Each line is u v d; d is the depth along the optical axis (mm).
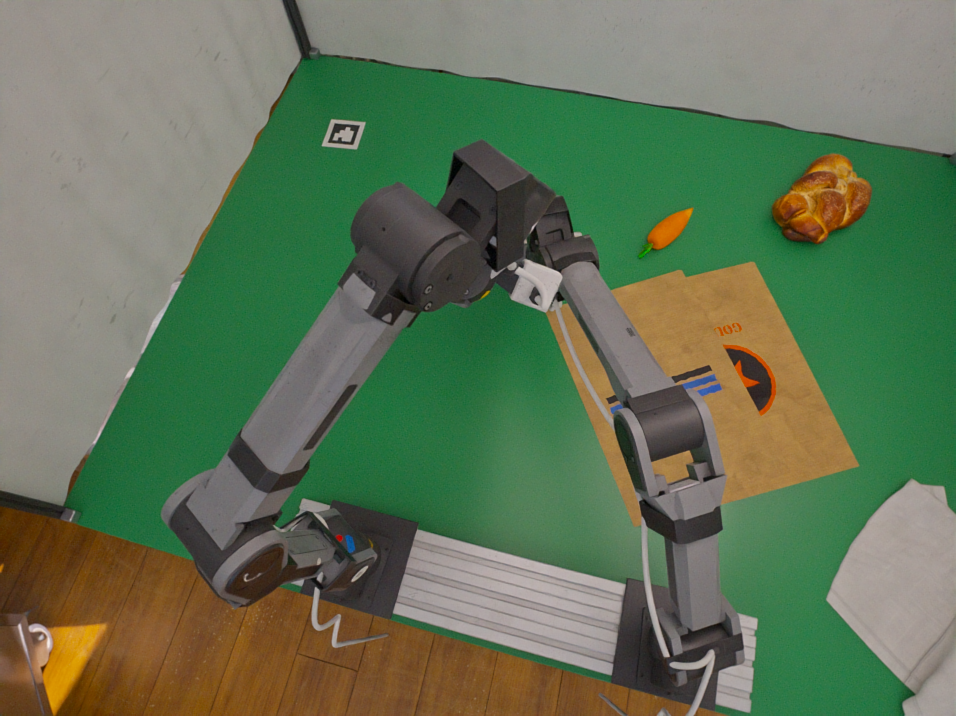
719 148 1178
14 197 742
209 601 1623
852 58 1028
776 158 1163
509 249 422
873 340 991
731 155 1170
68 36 761
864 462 906
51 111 760
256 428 407
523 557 867
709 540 566
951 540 839
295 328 1041
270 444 402
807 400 950
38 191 770
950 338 987
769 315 1017
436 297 381
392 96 1271
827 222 1033
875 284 1036
